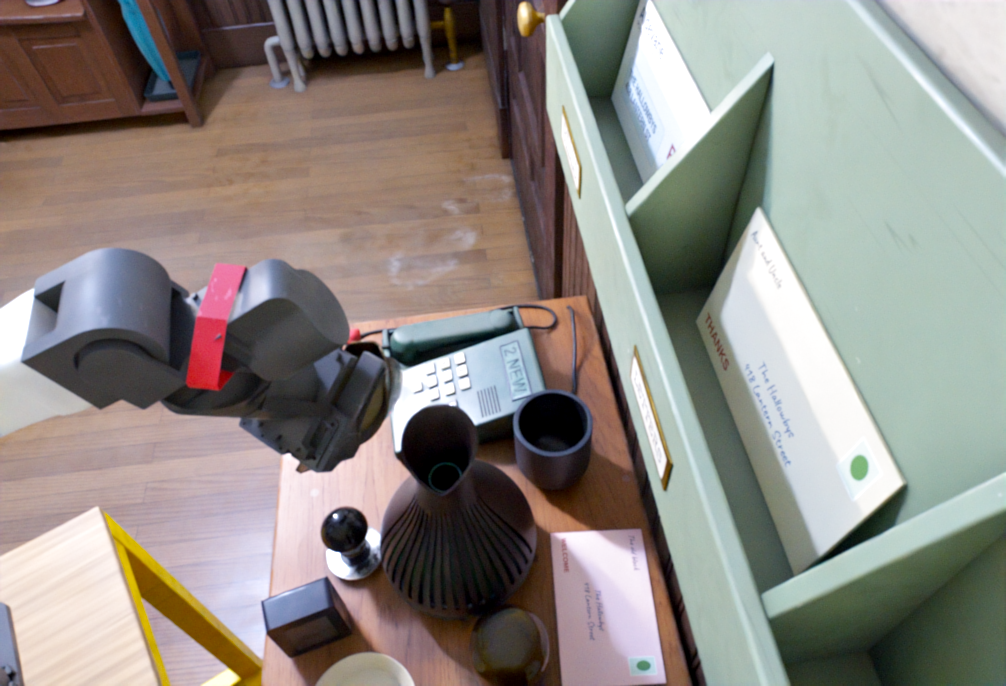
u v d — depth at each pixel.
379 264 2.213
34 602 0.825
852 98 0.327
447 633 0.769
